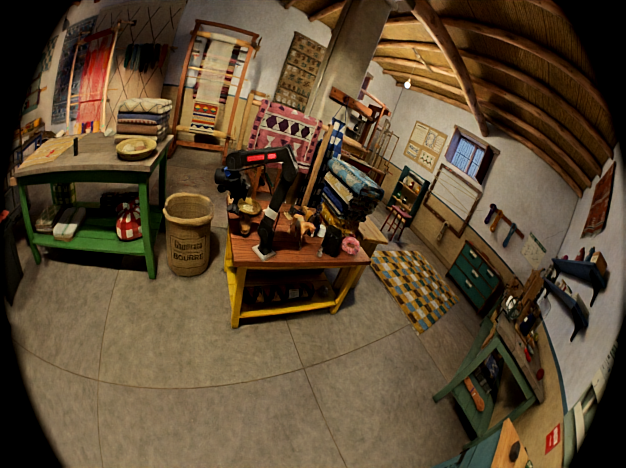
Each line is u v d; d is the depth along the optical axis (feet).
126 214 2.874
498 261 8.655
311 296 4.645
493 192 8.962
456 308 8.226
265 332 3.978
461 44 4.655
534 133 4.506
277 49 9.779
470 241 9.930
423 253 11.938
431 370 4.704
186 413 2.098
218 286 4.295
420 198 13.625
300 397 3.187
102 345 1.823
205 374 2.758
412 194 14.680
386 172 14.335
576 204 3.383
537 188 6.083
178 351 2.778
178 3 5.048
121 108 2.058
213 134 9.225
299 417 2.880
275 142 3.678
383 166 17.308
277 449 2.311
